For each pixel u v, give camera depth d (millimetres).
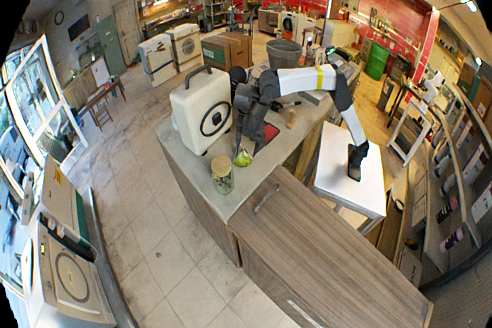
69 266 631
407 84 1771
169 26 4438
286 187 638
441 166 693
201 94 538
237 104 519
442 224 580
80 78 2536
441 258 470
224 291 1234
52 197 742
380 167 724
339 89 442
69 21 1414
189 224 1534
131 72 3749
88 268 926
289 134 786
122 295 1068
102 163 1920
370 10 3420
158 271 1271
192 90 531
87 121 2606
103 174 1813
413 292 371
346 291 431
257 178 653
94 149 2089
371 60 3426
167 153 812
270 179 656
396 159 2048
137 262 1285
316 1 4630
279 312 1146
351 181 676
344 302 412
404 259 740
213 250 1416
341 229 546
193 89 535
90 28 2229
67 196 1055
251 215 578
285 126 816
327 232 543
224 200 602
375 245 1334
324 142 796
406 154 1889
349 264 478
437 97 2668
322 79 444
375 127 2424
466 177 358
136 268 1253
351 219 1567
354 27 3056
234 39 1895
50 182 765
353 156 698
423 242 847
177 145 743
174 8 4134
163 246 1400
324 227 553
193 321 1079
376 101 2955
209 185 633
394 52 3637
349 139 819
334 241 524
